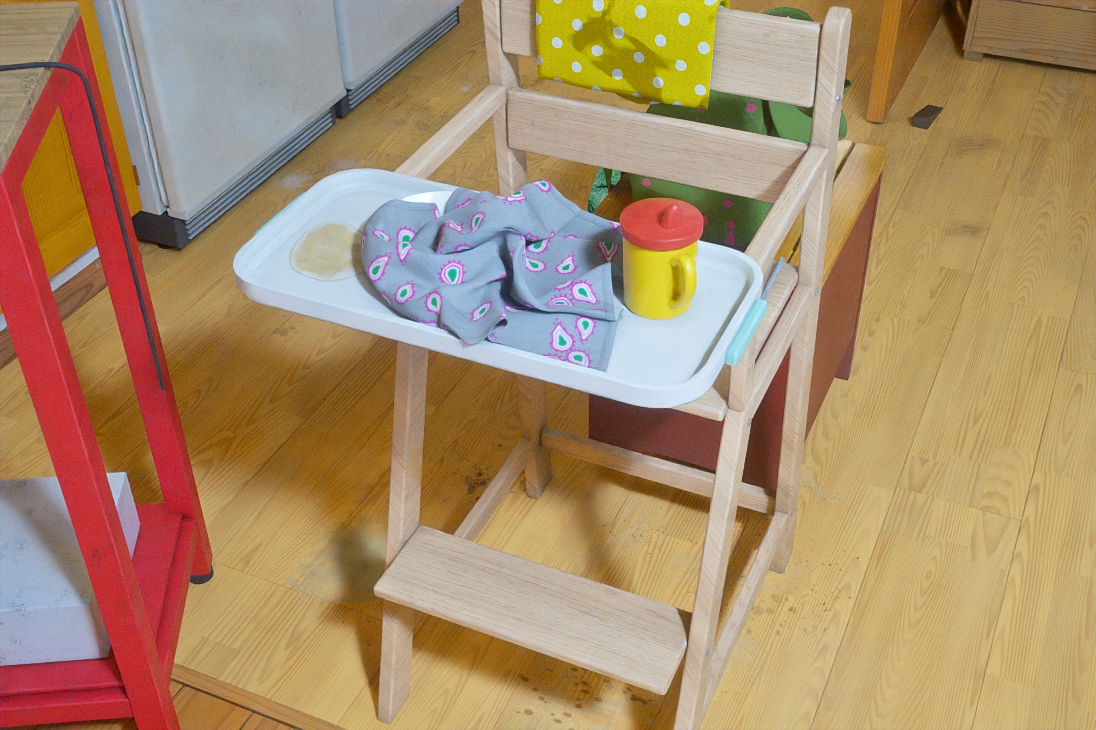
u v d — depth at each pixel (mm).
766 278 1585
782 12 1959
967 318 2474
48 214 2349
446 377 2351
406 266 1188
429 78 3311
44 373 1320
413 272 1189
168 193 2559
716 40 1441
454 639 1875
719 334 1163
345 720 1768
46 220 2352
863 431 2222
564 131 1599
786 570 1973
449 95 3235
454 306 1159
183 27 2433
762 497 1908
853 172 2012
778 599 1928
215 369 2378
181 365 2389
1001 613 1903
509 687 1808
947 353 2390
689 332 1166
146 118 2483
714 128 1516
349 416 2269
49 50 1354
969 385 2316
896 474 2137
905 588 1943
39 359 1309
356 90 3110
